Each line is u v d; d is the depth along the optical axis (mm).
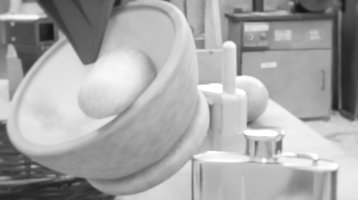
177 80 443
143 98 430
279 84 4497
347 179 744
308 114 4552
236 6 4813
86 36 531
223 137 696
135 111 427
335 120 4605
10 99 1278
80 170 456
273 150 414
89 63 546
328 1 4517
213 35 1329
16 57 1265
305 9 4570
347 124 4494
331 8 5036
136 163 462
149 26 527
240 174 421
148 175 481
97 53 538
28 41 1103
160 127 447
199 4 4933
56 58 542
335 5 4521
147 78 480
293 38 4473
